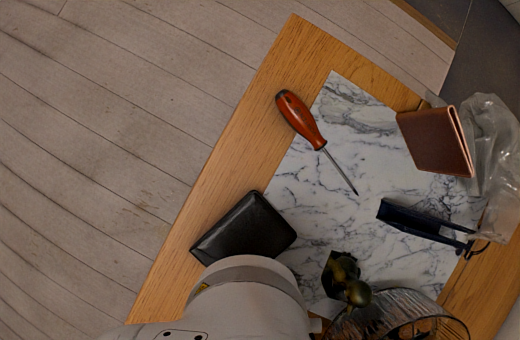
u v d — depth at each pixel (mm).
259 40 1099
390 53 1149
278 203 397
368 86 396
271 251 390
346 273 369
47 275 1091
